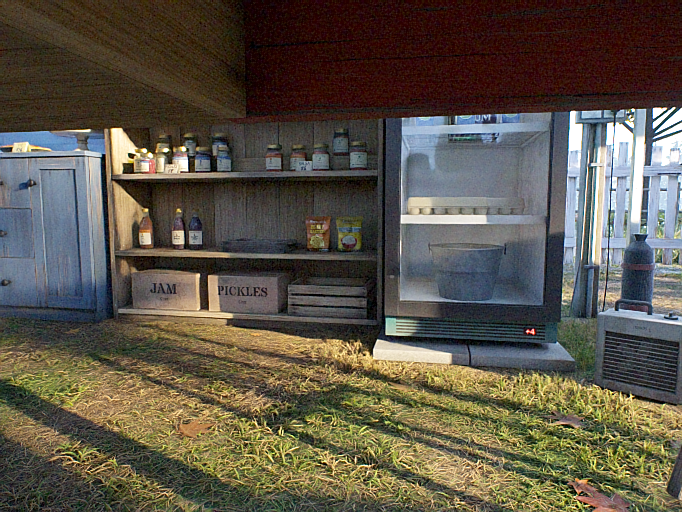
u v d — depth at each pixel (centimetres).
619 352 133.2
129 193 226.8
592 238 219.3
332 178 209.6
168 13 23.2
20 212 215.3
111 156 213.6
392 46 30.8
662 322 124.9
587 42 28.6
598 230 221.0
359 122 220.6
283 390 130.1
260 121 34.5
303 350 171.7
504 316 157.9
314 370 151.8
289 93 32.4
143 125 36.2
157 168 220.2
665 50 27.8
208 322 213.4
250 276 209.1
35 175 211.8
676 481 82.5
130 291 229.0
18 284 219.4
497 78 29.7
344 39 31.3
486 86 29.9
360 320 198.0
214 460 97.7
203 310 215.8
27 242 216.2
